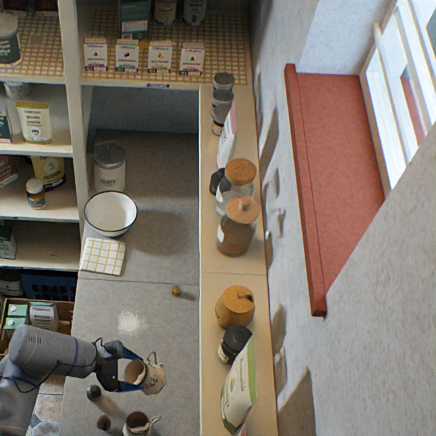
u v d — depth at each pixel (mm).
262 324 1283
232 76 1598
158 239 2055
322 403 908
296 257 1111
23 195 2338
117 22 1823
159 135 2313
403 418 635
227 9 1857
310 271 951
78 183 2087
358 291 787
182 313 1904
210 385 1210
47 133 1930
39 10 1817
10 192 2346
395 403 657
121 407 1740
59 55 1741
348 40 1128
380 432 692
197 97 2170
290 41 1264
